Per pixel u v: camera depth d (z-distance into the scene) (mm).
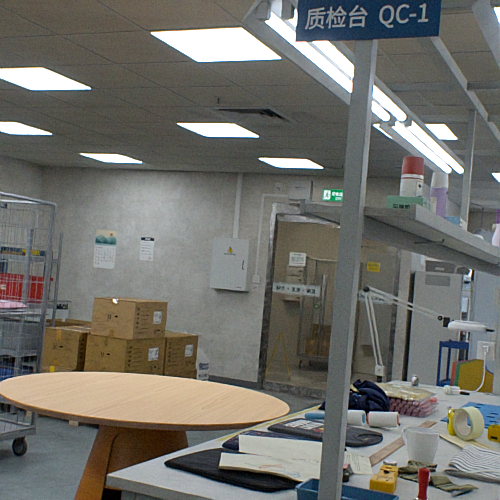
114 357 6513
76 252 11095
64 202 11240
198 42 4499
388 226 1915
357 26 1713
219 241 10027
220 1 3799
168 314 10409
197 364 7771
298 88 5376
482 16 1826
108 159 9995
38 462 5372
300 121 6486
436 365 8965
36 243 11386
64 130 8078
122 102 6397
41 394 3503
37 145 9367
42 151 9863
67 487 4850
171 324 10380
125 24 4307
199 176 10352
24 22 4451
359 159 1696
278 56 4630
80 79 5725
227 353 10012
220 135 7477
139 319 6602
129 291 10686
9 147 9787
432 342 9001
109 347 6540
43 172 11425
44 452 5660
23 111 7227
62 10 4170
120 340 6500
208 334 10143
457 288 8925
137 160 9839
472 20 3740
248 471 1980
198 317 10220
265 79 5213
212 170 10154
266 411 3609
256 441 2317
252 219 9991
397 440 2636
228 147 8163
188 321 10277
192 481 1907
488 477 2197
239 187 10064
